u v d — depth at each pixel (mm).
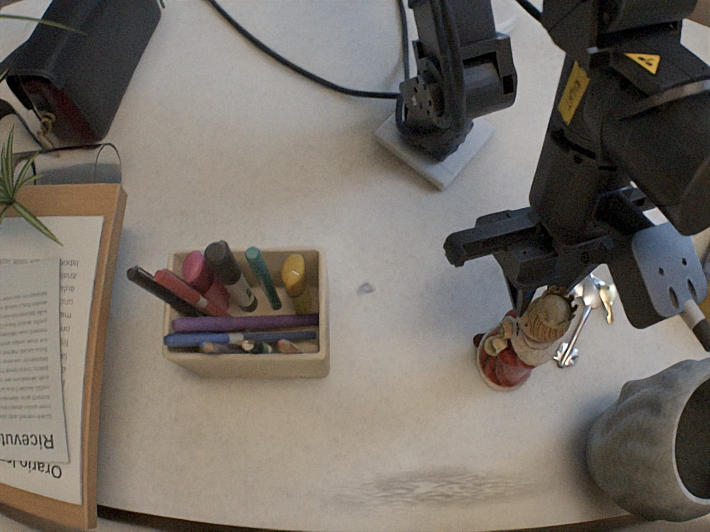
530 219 328
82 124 515
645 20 211
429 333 503
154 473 457
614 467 361
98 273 382
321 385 486
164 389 481
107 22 494
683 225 224
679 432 431
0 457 328
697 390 399
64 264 379
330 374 490
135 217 532
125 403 476
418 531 447
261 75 586
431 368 493
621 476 354
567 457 468
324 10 617
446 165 540
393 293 514
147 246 523
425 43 426
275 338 454
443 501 456
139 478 455
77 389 351
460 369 493
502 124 573
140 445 464
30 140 560
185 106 573
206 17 614
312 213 536
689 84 202
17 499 325
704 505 291
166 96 577
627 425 355
